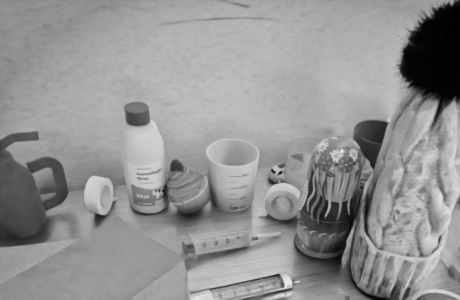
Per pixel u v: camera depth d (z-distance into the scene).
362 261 0.624
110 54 0.677
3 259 0.652
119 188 0.785
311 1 0.706
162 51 0.693
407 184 0.530
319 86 0.805
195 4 0.663
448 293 0.598
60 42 0.649
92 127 0.742
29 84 0.674
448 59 0.472
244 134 0.827
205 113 0.779
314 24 0.730
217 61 0.726
